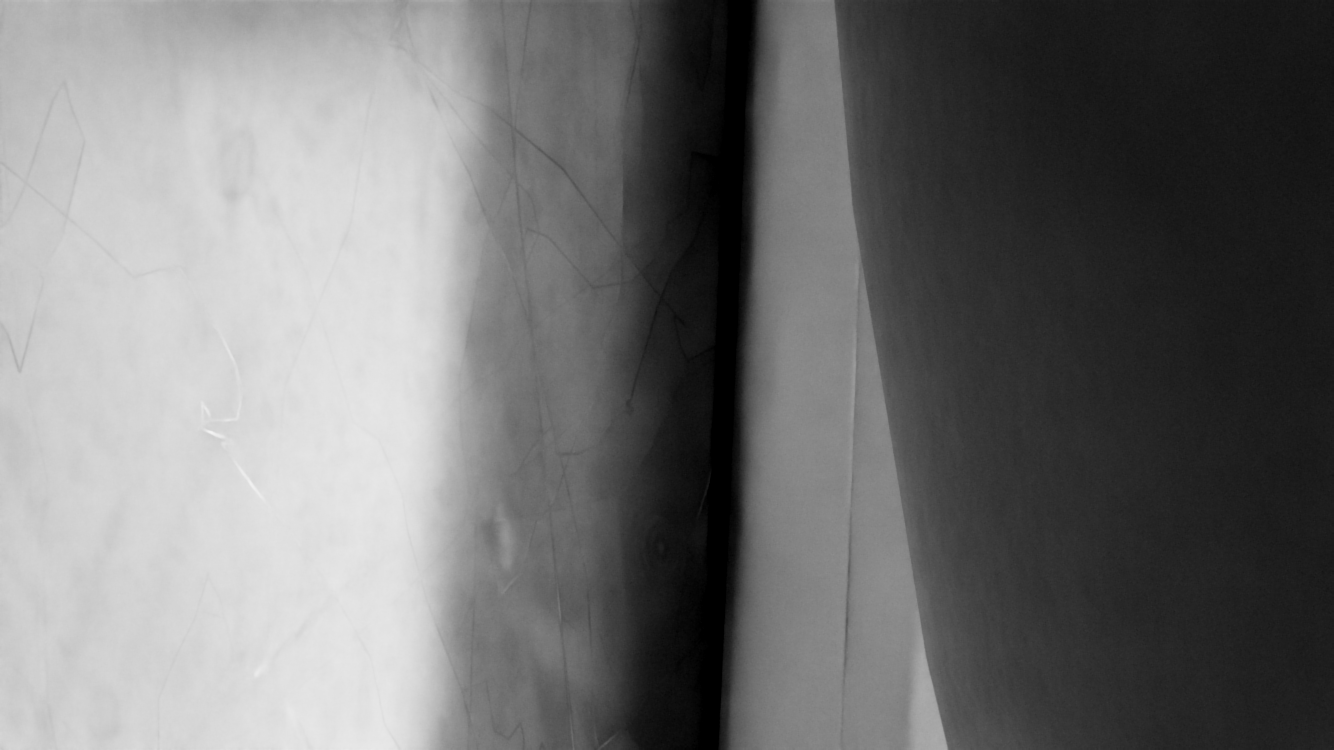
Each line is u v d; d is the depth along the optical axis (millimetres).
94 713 209
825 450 264
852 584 261
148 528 214
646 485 267
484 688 246
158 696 214
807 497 264
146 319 214
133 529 213
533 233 253
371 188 235
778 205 269
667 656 269
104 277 210
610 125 263
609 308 262
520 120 252
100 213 210
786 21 271
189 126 218
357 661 233
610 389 262
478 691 246
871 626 260
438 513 242
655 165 269
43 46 206
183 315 217
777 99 271
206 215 219
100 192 210
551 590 254
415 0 240
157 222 215
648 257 268
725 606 275
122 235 212
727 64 279
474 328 246
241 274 222
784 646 264
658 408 269
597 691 260
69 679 207
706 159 276
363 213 234
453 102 244
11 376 203
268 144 225
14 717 203
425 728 240
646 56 268
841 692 261
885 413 261
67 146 208
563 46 257
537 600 253
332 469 231
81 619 208
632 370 265
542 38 255
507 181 250
